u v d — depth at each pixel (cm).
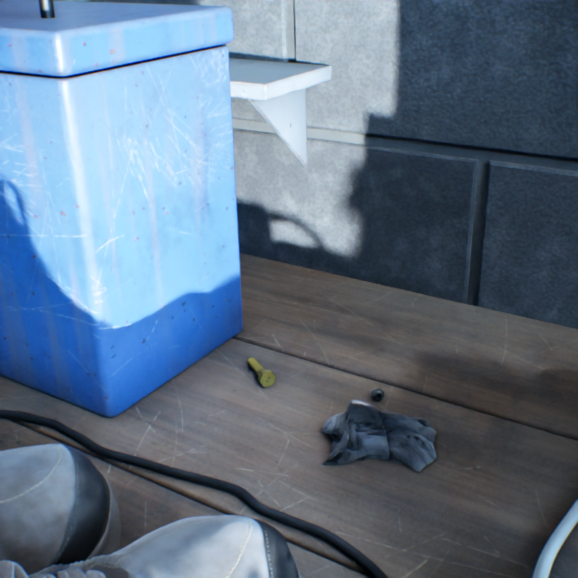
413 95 75.9
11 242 59.4
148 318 62.0
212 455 56.8
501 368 66.9
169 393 64.5
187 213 63.3
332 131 82.9
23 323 62.6
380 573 45.1
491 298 79.4
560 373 65.9
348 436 56.4
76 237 55.0
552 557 45.8
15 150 55.1
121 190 56.4
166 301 63.5
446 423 59.7
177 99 59.4
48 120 52.1
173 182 61.0
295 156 86.1
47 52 49.3
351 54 77.8
